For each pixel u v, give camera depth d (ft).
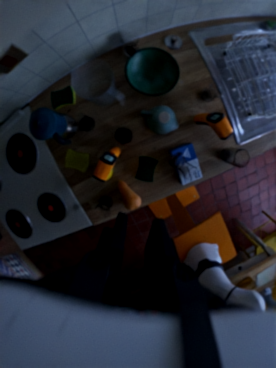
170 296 0.191
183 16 1.043
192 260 1.985
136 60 1.325
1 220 2.223
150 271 0.250
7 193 2.028
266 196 4.915
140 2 0.754
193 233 2.021
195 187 4.951
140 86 1.443
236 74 1.369
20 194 2.017
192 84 1.464
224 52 1.245
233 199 5.027
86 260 0.196
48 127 1.180
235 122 1.558
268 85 1.349
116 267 0.227
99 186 1.919
